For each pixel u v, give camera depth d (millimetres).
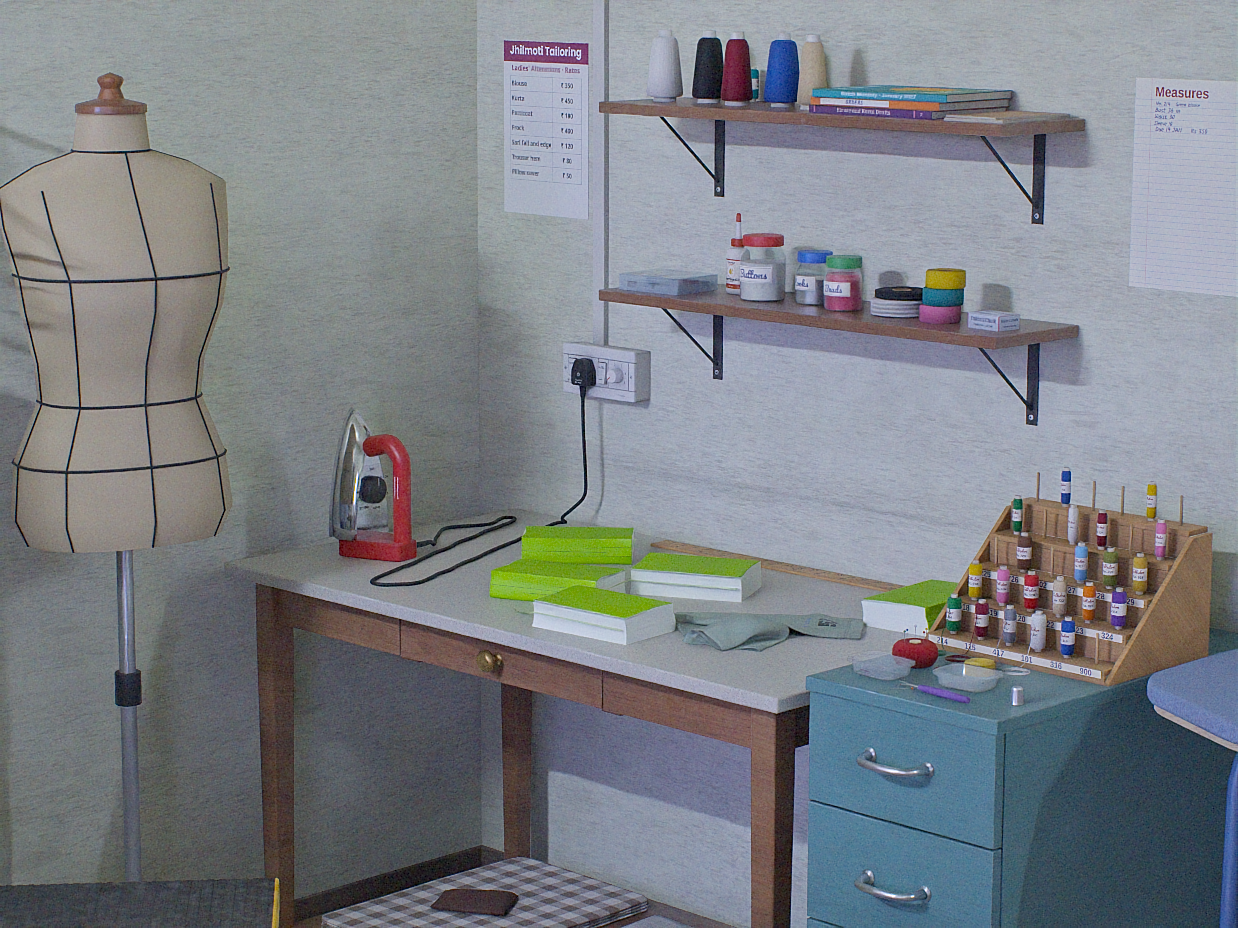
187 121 4647
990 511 4384
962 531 4427
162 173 4213
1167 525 3918
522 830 5122
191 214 4218
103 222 4137
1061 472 4280
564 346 4942
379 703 5100
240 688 4873
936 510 4458
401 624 4441
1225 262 4032
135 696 4359
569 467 5032
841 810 3820
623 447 4930
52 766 4620
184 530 4263
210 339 4735
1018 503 4044
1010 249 4296
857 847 3808
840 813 3822
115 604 4667
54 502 4186
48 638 4583
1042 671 3852
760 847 3937
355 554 4694
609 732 5043
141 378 4202
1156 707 3729
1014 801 3662
